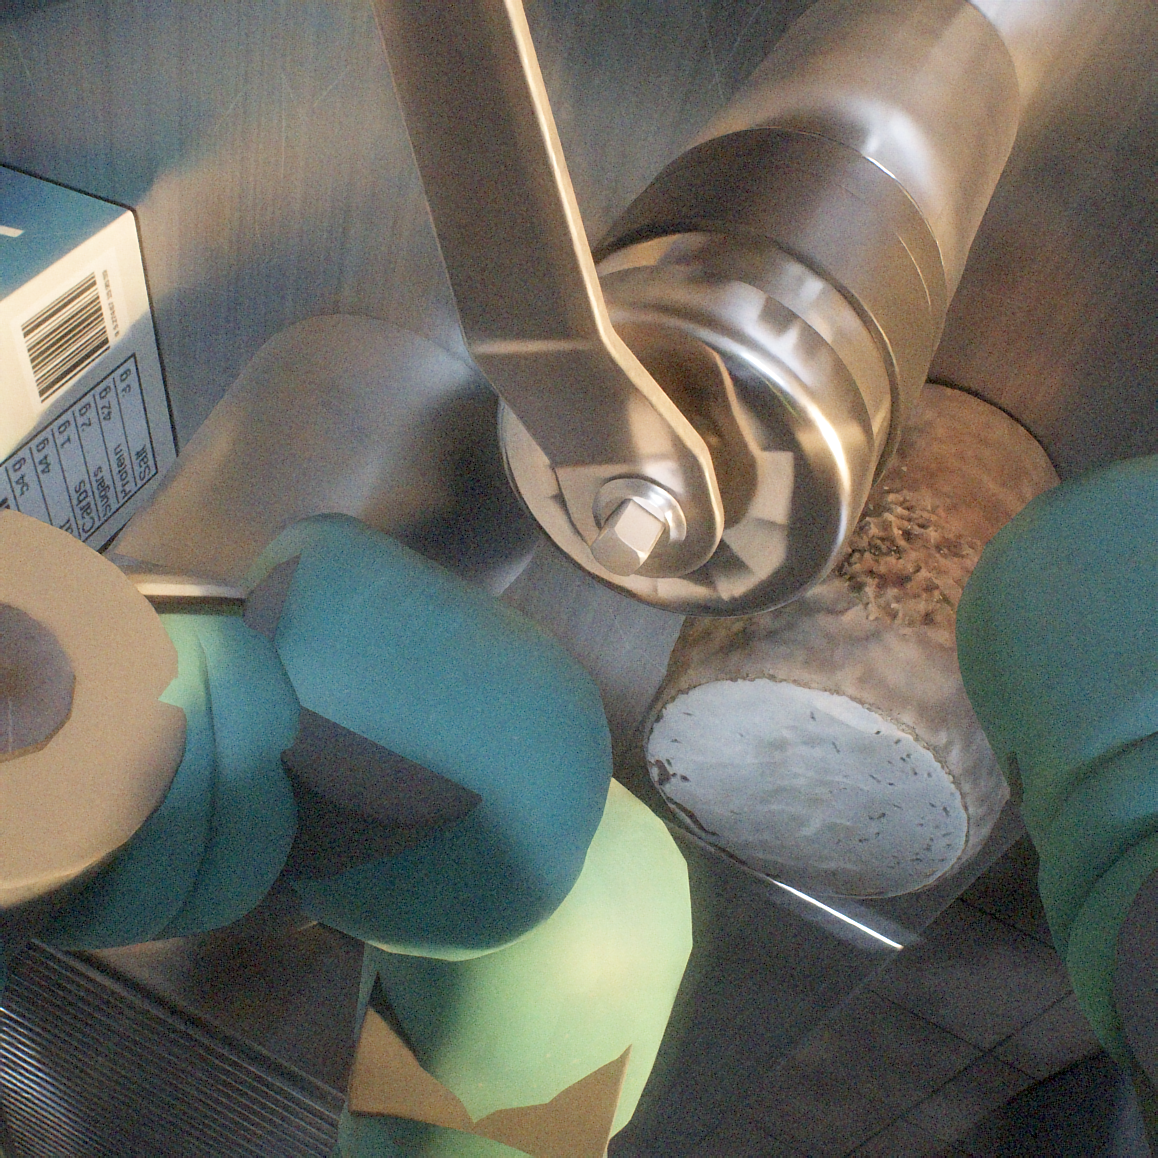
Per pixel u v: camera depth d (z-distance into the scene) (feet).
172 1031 1.326
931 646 0.726
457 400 1.058
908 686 0.709
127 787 0.224
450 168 0.409
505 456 0.563
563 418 0.479
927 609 0.740
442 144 0.406
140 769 0.227
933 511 0.798
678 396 0.500
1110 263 0.798
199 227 1.107
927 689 0.711
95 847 0.215
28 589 0.233
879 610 0.734
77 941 0.245
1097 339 0.833
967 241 0.649
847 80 0.633
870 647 0.717
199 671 0.247
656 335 0.486
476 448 1.057
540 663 0.297
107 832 0.218
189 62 0.997
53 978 1.369
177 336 1.212
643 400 0.454
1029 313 0.841
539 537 1.160
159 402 1.267
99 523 1.245
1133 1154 5.689
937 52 0.681
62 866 0.210
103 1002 1.364
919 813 0.741
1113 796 0.235
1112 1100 5.932
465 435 1.052
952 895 1.266
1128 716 0.242
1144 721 0.240
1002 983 6.308
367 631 0.270
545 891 0.293
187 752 0.237
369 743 0.265
